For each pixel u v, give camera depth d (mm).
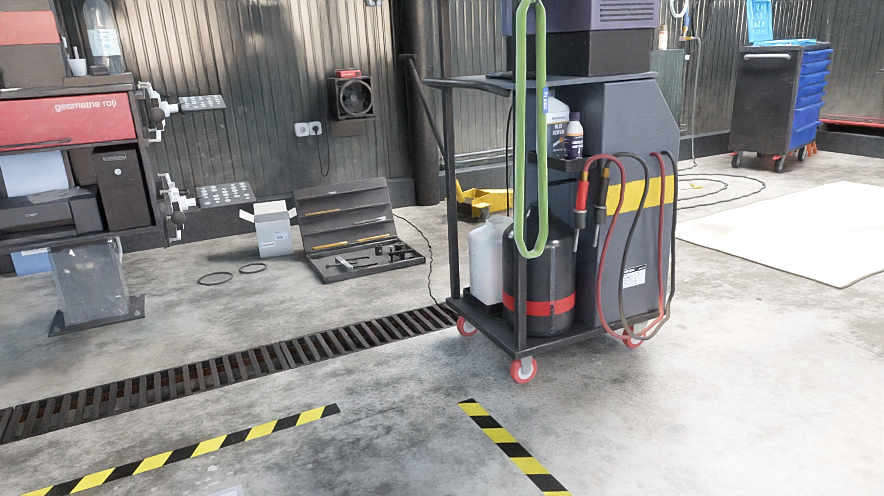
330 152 4115
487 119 4574
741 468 1583
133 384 2192
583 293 2067
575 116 1818
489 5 4322
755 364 2070
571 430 1771
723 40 5396
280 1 3713
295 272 3154
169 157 3686
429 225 3857
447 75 2054
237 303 2798
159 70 3532
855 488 1496
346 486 1591
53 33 2319
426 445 1738
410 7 3883
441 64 2052
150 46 3478
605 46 1758
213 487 1613
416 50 3966
